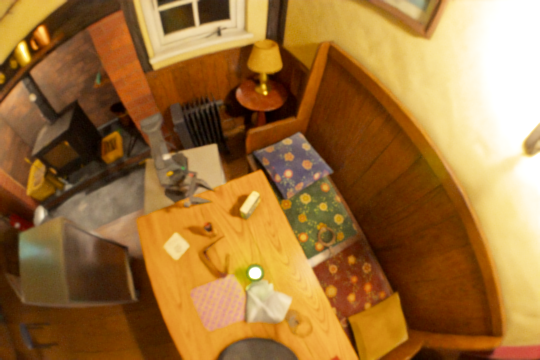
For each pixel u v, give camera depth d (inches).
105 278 34.70
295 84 56.21
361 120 35.76
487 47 9.42
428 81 20.63
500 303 11.61
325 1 29.71
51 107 39.26
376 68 28.57
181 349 23.96
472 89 14.50
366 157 38.41
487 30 8.00
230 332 26.57
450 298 23.22
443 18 12.91
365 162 39.24
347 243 46.48
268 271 32.13
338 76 36.28
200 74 53.95
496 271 14.08
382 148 33.31
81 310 41.57
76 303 20.74
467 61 13.30
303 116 51.77
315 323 28.06
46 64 31.64
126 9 25.72
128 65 38.45
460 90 16.34
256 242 33.97
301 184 47.40
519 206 11.08
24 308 27.59
